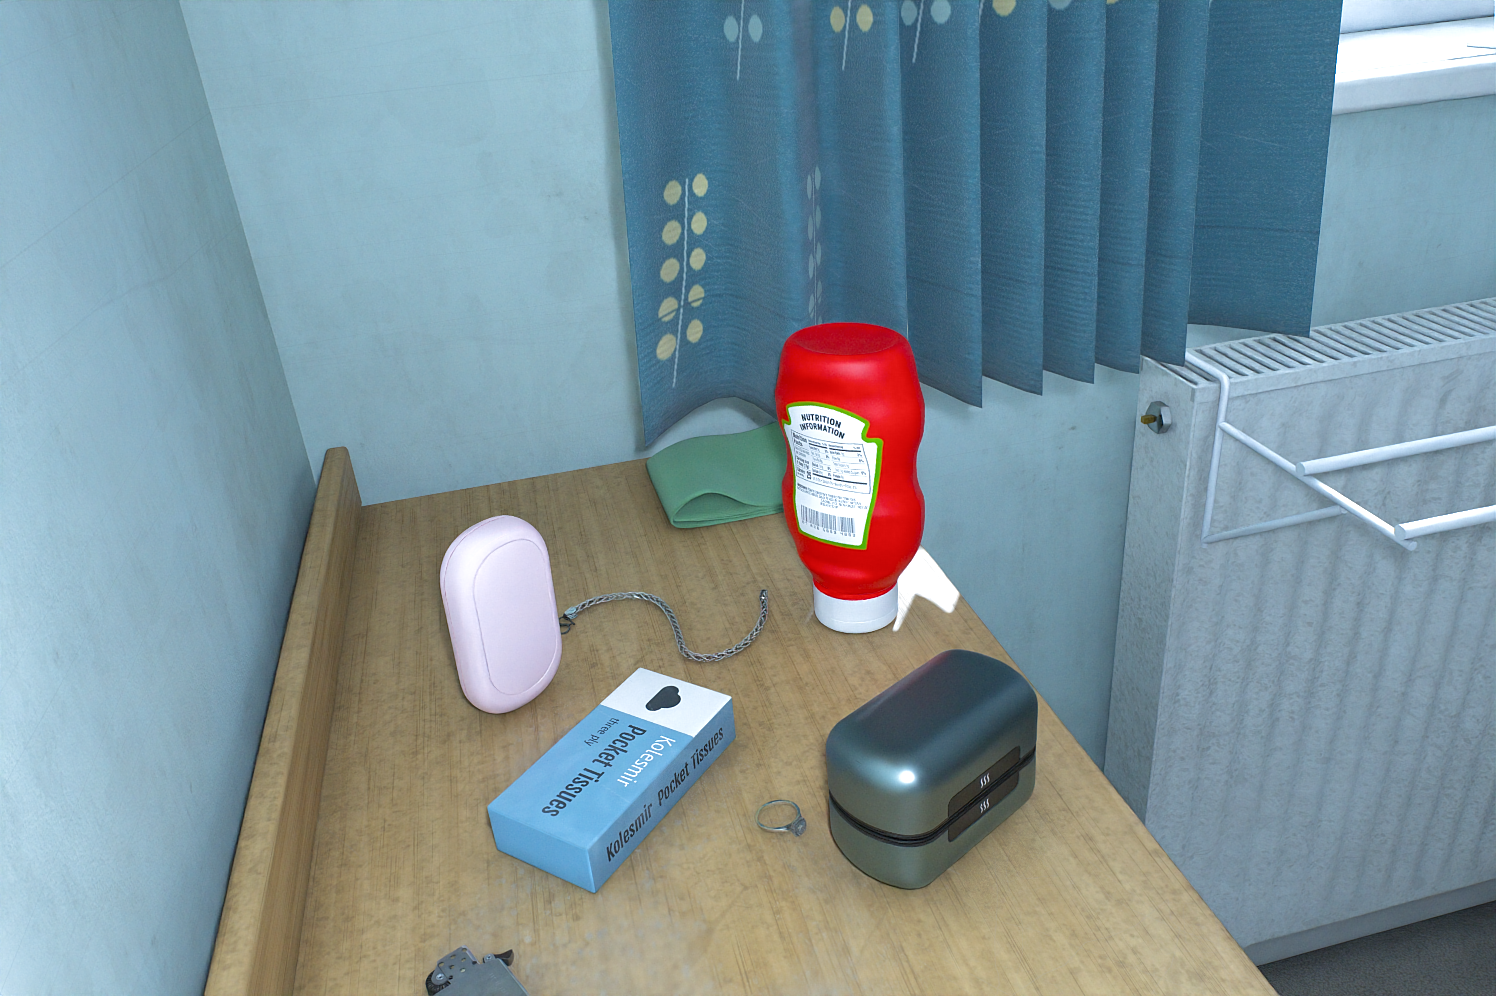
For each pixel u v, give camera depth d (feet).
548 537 2.303
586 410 2.603
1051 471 2.986
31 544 1.089
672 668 1.868
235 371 1.993
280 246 2.292
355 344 2.413
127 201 1.565
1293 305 2.132
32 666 1.047
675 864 1.480
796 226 1.773
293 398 2.432
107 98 1.559
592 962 1.350
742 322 2.020
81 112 1.445
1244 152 2.087
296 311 2.355
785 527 2.265
